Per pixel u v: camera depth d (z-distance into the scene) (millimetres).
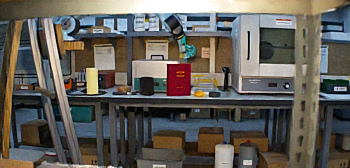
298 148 578
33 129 2988
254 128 4574
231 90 2247
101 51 2635
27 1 585
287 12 543
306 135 573
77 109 1927
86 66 2665
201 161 3139
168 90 1891
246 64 1888
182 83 1909
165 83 2044
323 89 2175
